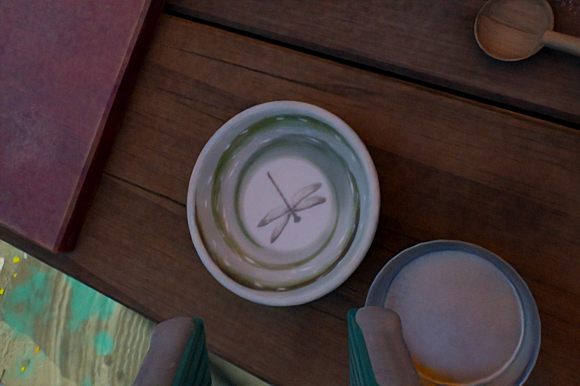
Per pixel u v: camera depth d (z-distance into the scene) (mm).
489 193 245
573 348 229
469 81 253
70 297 1246
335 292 266
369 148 266
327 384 263
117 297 309
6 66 332
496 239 243
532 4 242
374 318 138
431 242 223
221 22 304
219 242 273
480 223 246
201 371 140
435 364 244
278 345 273
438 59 259
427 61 260
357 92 271
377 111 267
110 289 311
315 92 279
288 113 261
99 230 317
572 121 239
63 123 313
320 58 282
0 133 329
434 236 252
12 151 325
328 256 257
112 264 312
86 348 1219
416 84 264
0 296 1323
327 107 276
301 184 268
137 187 311
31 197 317
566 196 235
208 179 276
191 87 304
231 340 282
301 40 284
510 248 240
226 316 285
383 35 269
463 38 255
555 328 232
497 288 238
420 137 258
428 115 258
